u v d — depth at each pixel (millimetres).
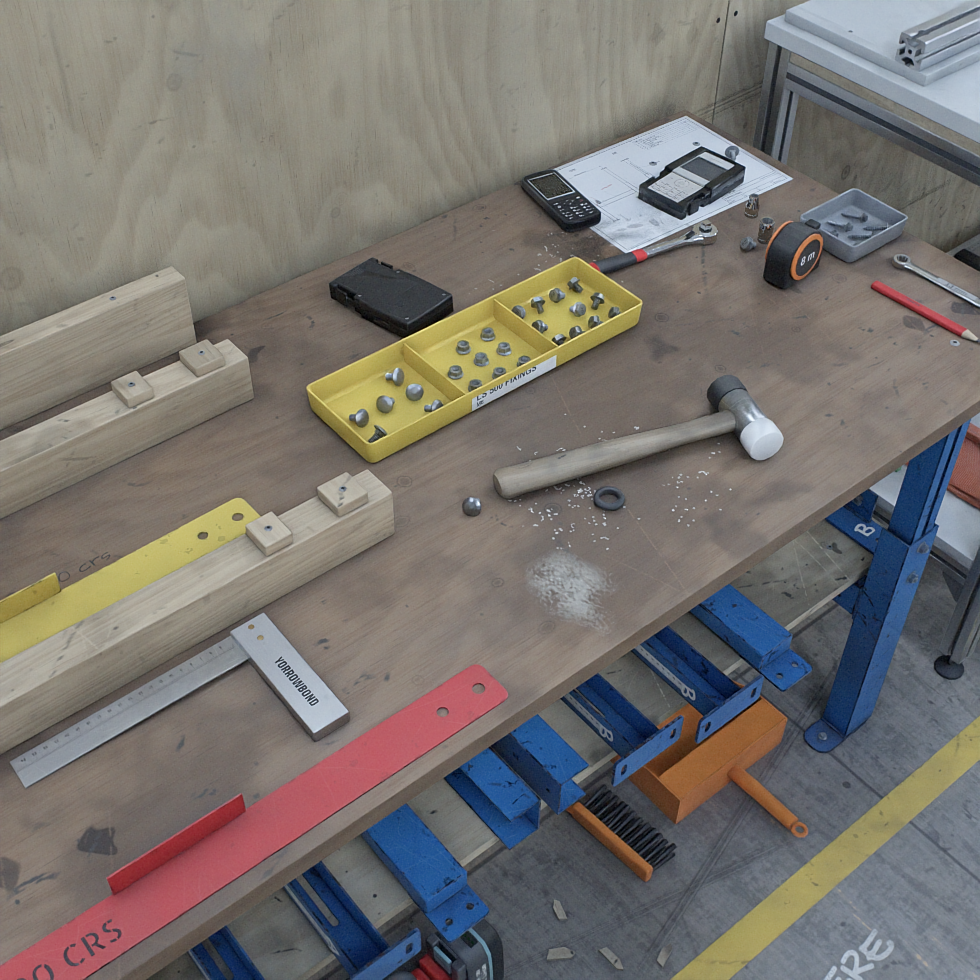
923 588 2286
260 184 1517
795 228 1573
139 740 1127
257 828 1065
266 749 1121
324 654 1194
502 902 1861
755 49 1971
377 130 1585
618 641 1208
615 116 1851
